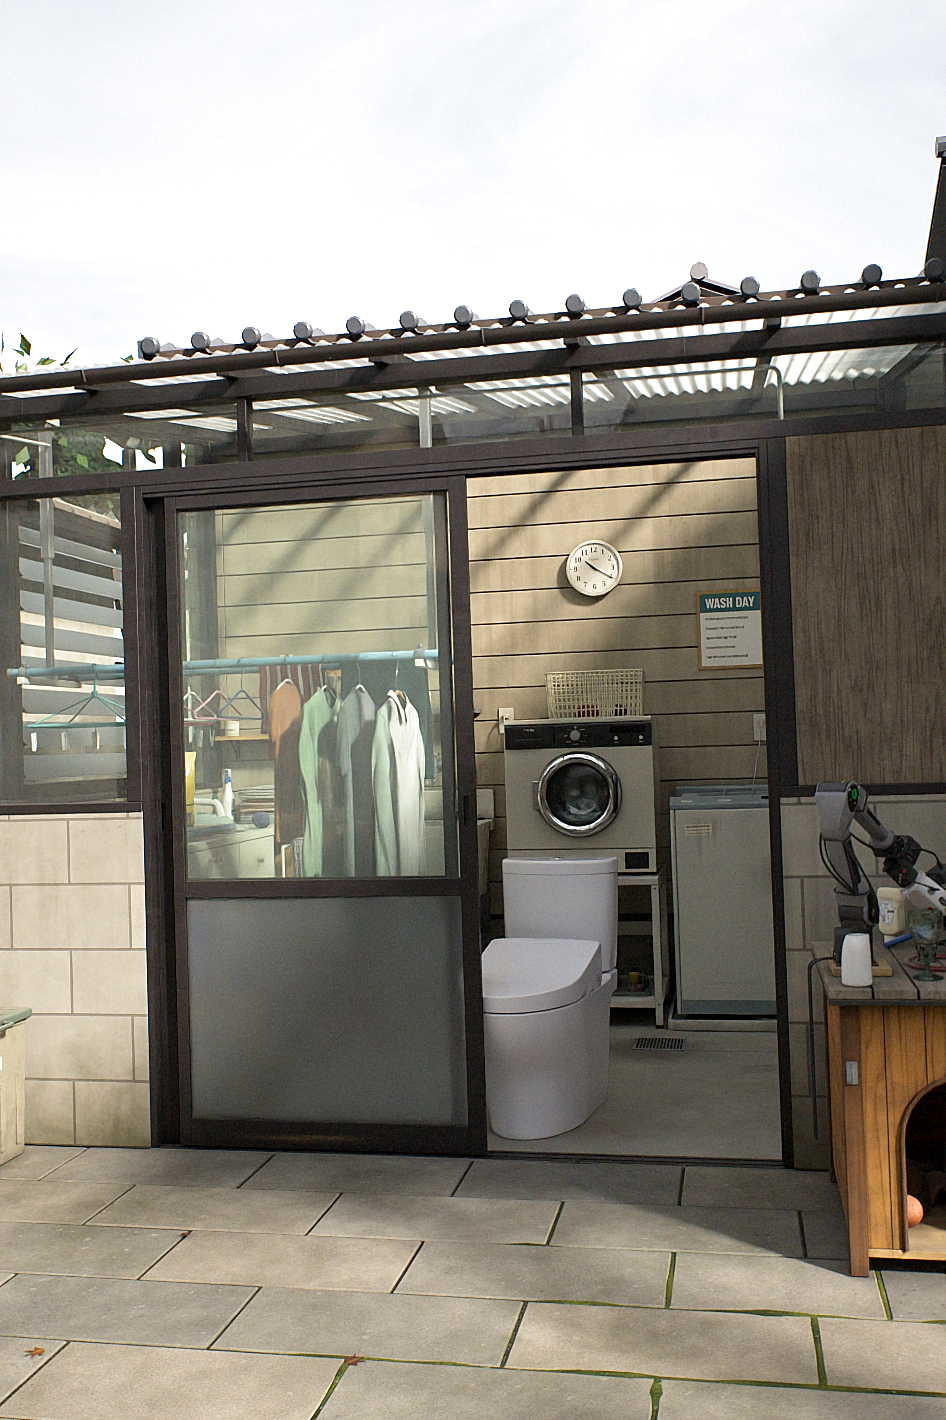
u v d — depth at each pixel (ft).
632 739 17.653
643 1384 7.785
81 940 12.949
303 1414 7.565
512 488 19.843
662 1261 9.608
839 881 9.680
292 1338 8.541
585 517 19.610
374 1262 9.765
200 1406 7.698
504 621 19.825
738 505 19.161
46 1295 9.357
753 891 17.205
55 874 13.021
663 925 19.055
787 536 11.661
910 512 11.455
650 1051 16.049
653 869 17.580
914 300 10.939
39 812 13.055
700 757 19.195
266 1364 8.197
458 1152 12.180
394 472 12.411
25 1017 12.733
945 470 11.403
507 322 19.291
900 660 11.445
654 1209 10.673
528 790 17.937
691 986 17.340
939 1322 8.468
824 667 11.574
